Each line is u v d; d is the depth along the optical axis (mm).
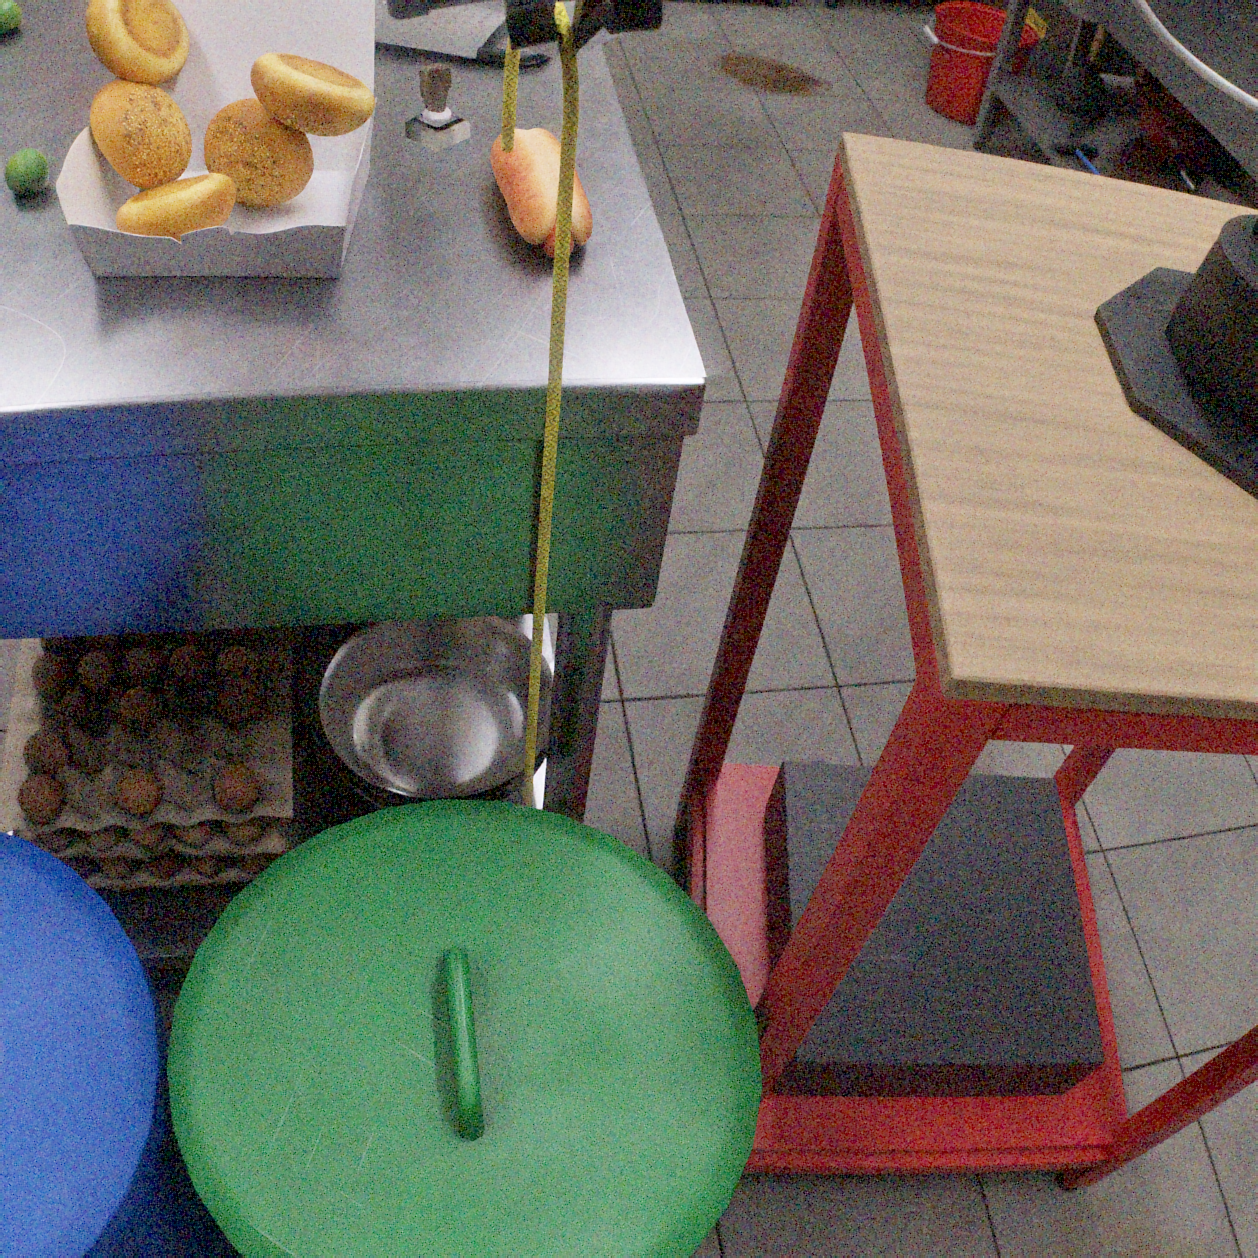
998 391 610
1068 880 1176
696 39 3016
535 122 824
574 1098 680
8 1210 591
